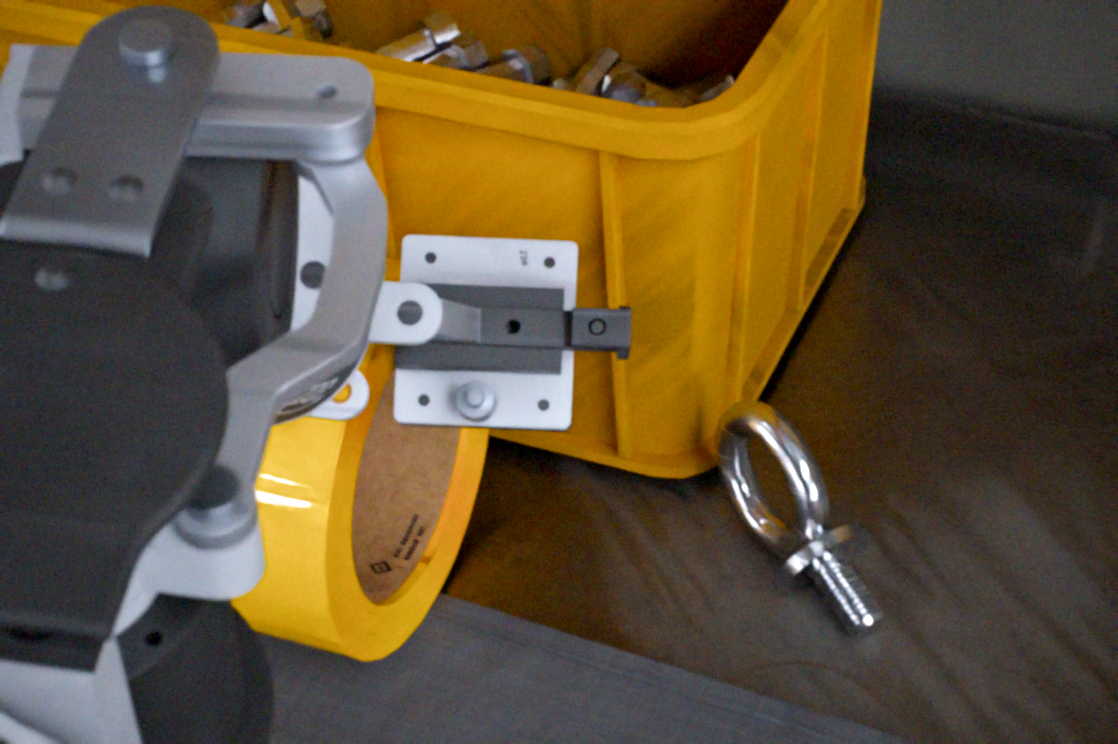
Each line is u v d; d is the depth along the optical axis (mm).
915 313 753
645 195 613
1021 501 678
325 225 447
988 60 860
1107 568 654
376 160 642
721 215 626
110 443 311
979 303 756
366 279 357
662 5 793
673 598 651
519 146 620
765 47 616
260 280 379
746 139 599
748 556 663
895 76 884
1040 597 645
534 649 635
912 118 849
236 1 840
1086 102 853
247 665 388
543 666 629
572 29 815
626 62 814
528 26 822
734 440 653
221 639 353
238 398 339
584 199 624
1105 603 642
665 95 765
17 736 286
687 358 658
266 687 385
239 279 374
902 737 605
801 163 700
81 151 351
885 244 785
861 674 624
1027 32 845
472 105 606
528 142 618
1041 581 650
